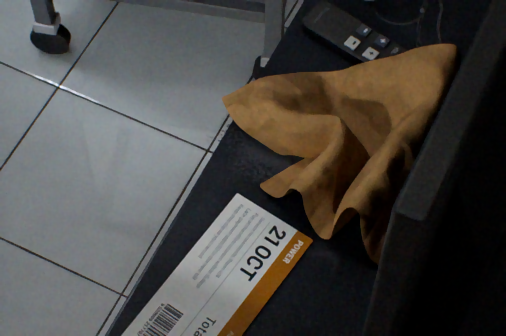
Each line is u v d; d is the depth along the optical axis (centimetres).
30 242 175.3
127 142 185.0
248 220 114.6
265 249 112.8
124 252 174.4
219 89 190.6
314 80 122.7
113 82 191.4
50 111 188.2
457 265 81.6
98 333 167.3
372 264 112.2
